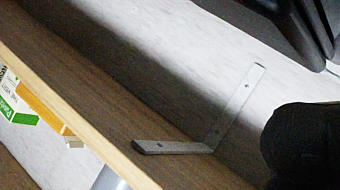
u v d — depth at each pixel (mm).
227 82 665
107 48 795
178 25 723
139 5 771
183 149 563
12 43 587
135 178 424
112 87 694
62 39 838
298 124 83
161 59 732
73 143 558
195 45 702
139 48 758
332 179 83
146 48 750
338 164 78
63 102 487
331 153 78
